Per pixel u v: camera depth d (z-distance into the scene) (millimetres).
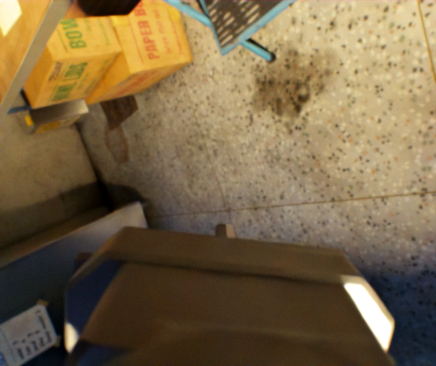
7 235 2102
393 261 1053
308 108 1083
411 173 928
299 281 116
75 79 1219
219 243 132
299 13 999
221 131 1399
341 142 1042
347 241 1148
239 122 1312
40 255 1536
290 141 1174
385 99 911
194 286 106
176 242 128
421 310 1043
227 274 115
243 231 1517
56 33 1047
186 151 1614
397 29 838
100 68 1229
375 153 980
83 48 1090
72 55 1063
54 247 1577
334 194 1122
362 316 101
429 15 784
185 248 124
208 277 112
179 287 104
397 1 818
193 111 1481
